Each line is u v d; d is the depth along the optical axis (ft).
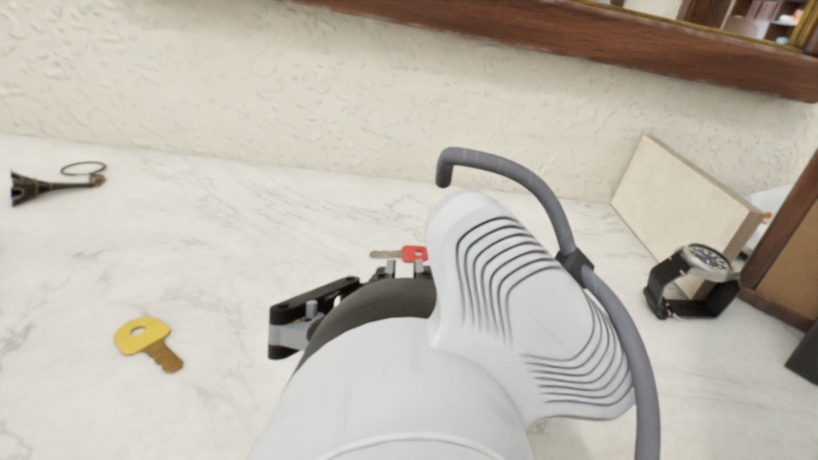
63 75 1.240
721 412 0.866
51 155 1.223
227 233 1.065
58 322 0.751
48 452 0.573
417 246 1.167
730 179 1.752
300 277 0.975
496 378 0.354
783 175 1.779
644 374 0.349
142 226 1.025
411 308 0.418
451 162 0.399
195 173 1.292
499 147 1.541
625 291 1.184
